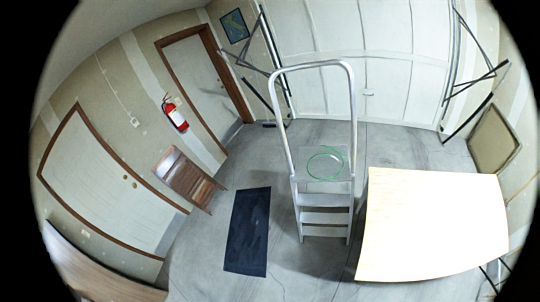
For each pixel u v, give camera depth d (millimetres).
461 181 425
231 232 1427
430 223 412
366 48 1226
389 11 758
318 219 948
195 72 1760
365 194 906
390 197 592
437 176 533
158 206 1317
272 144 2251
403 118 1636
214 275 1084
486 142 608
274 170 1887
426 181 552
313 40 1428
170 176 1343
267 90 2275
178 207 1577
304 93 2109
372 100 1718
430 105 1272
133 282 559
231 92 2401
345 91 1809
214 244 1355
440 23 473
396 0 606
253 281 1005
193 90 1812
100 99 565
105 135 697
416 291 479
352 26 1106
